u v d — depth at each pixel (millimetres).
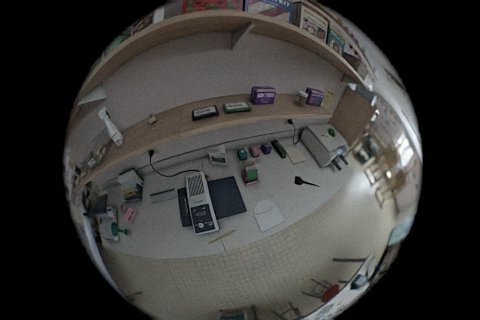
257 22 113
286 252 1087
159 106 391
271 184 689
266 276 892
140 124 366
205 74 367
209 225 462
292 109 446
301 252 1064
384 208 1142
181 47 215
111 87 143
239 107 382
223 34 222
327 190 667
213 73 376
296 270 905
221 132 690
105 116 162
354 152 2293
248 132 773
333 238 1110
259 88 384
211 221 474
